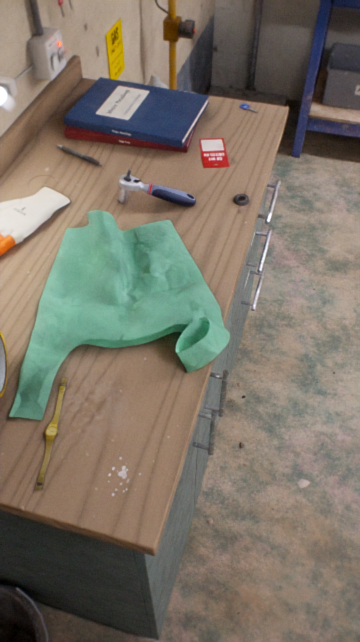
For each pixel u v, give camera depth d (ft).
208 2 9.059
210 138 4.296
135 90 4.527
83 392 2.807
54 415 2.715
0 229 3.524
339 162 9.123
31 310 3.163
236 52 10.052
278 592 4.906
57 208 3.699
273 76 10.195
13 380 2.855
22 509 2.423
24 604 4.110
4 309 3.169
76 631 4.712
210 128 4.396
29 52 4.102
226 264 3.401
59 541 2.803
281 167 9.037
